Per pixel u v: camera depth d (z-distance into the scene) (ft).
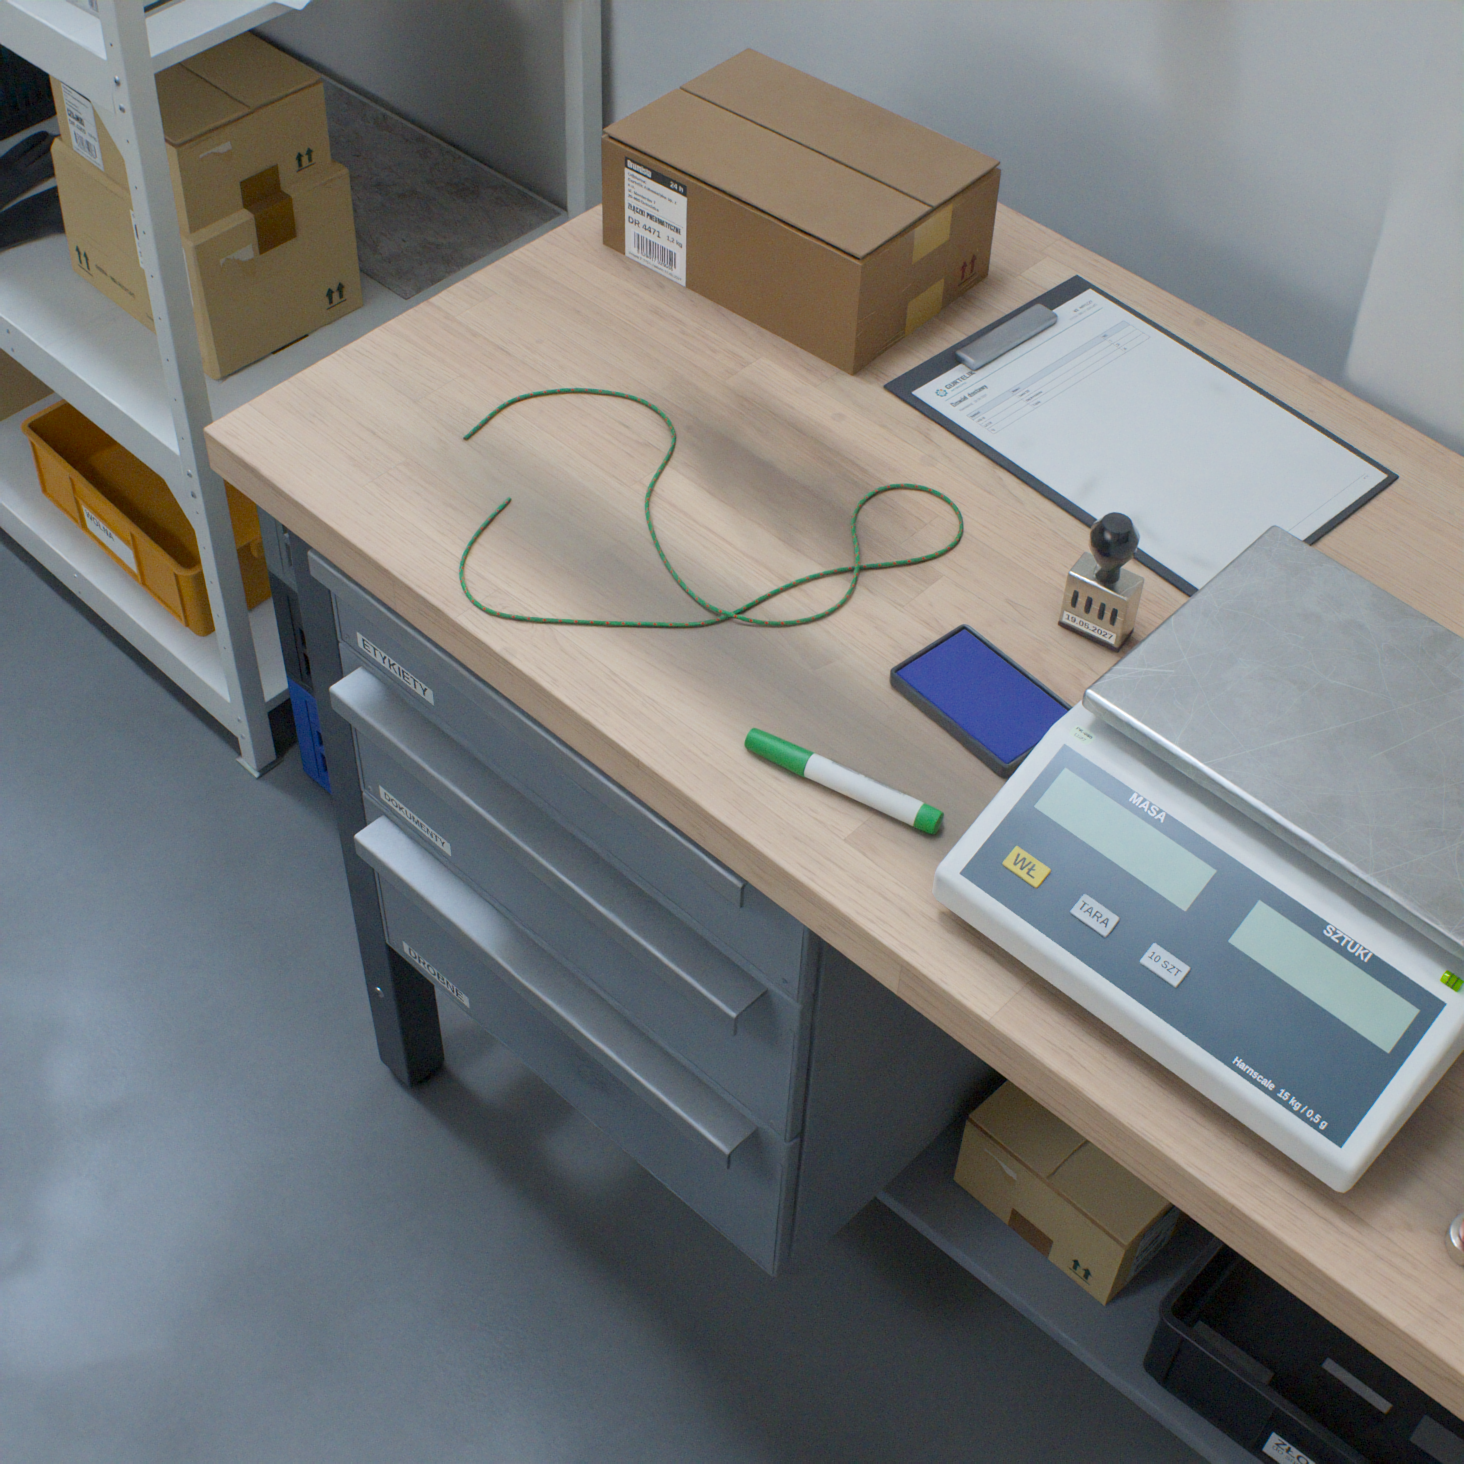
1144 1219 5.670
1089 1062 3.869
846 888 4.133
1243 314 5.948
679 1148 5.614
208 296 6.906
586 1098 5.894
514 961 5.501
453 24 7.879
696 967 4.778
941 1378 6.416
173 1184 6.801
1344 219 5.506
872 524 4.846
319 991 7.346
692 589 4.685
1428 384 5.128
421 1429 6.255
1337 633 4.124
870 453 5.016
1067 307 5.417
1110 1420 6.322
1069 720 4.067
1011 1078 3.981
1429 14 4.961
